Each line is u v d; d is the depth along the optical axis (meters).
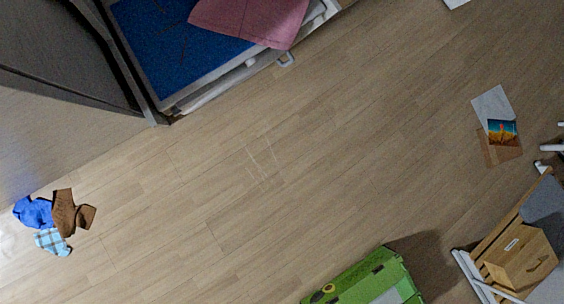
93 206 1.570
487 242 1.434
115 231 1.535
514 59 1.882
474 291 1.443
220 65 0.980
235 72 1.109
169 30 1.011
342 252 1.522
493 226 1.555
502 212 1.579
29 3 0.413
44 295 1.417
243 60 0.993
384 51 1.881
